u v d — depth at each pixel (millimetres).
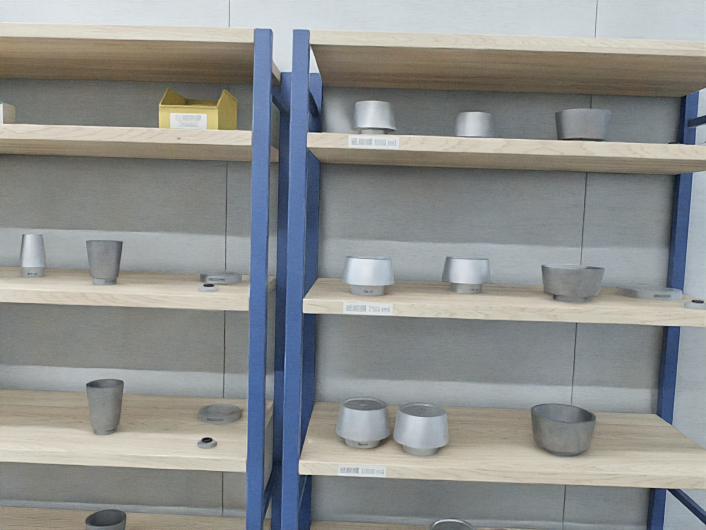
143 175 2022
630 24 1948
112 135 1506
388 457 1614
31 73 1911
